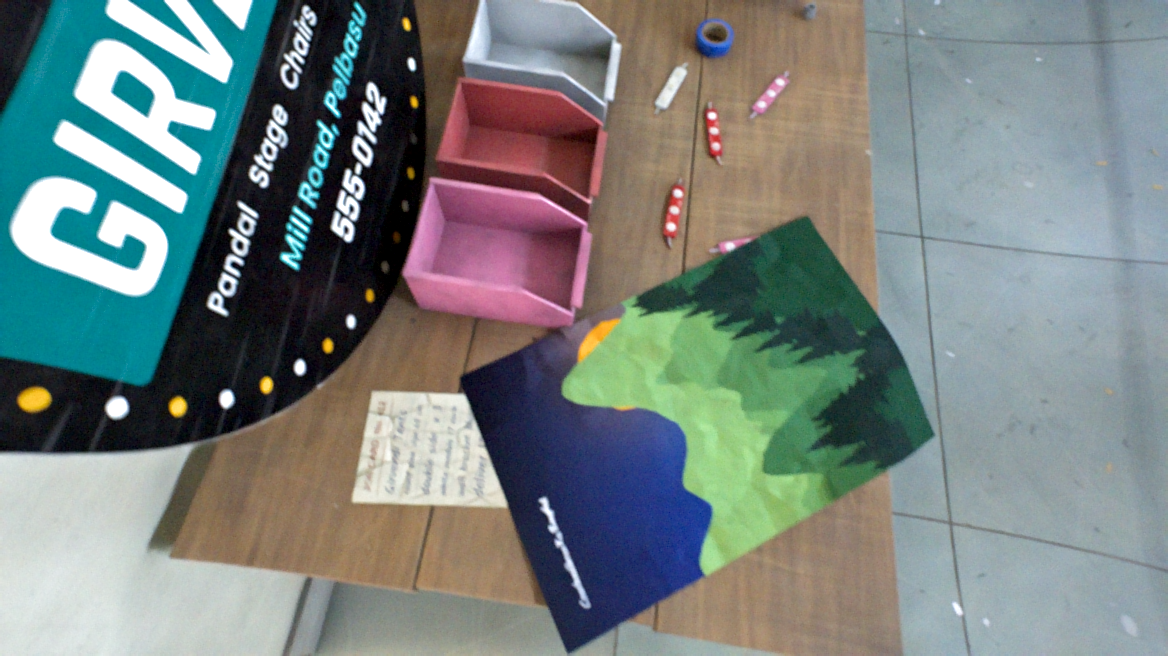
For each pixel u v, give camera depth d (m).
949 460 1.142
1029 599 1.057
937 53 1.541
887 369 0.669
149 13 0.418
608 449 0.623
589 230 0.726
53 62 0.372
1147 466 1.154
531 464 0.614
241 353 0.486
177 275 0.433
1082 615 1.054
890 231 1.334
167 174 0.425
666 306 0.689
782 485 0.615
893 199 1.367
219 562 0.573
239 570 0.752
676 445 0.627
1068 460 1.151
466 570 0.576
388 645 0.995
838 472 0.622
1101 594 1.068
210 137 0.456
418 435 0.622
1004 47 1.550
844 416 0.645
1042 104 1.482
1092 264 1.315
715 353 0.668
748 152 0.778
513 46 0.830
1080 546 1.095
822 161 0.776
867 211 0.748
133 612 0.597
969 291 1.282
